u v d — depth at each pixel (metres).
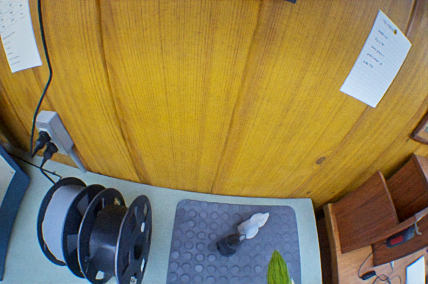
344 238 0.380
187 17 0.166
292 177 0.403
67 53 0.187
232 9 0.157
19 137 0.370
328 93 0.224
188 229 0.396
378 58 0.160
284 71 0.210
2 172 0.231
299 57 0.192
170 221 0.406
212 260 0.348
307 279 0.315
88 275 0.160
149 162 0.385
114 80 0.233
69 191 0.228
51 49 0.175
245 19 0.165
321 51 0.179
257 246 0.381
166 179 0.438
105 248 0.187
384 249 0.301
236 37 0.183
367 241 0.287
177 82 0.234
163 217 0.410
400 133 0.264
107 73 0.224
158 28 0.176
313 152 0.328
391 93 0.196
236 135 0.311
